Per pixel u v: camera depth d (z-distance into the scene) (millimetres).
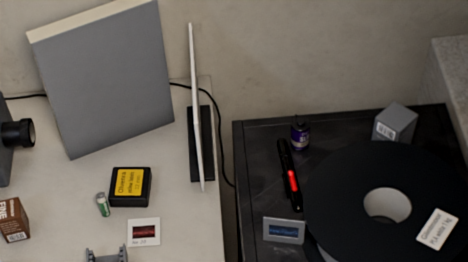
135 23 1052
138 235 1116
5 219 1091
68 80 1086
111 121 1185
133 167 1166
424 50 1258
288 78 1311
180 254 1089
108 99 1146
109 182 1185
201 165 1087
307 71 1297
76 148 1202
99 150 1227
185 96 1276
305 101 1359
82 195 1176
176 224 1121
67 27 1023
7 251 1130
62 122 1146
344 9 1185
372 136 967
